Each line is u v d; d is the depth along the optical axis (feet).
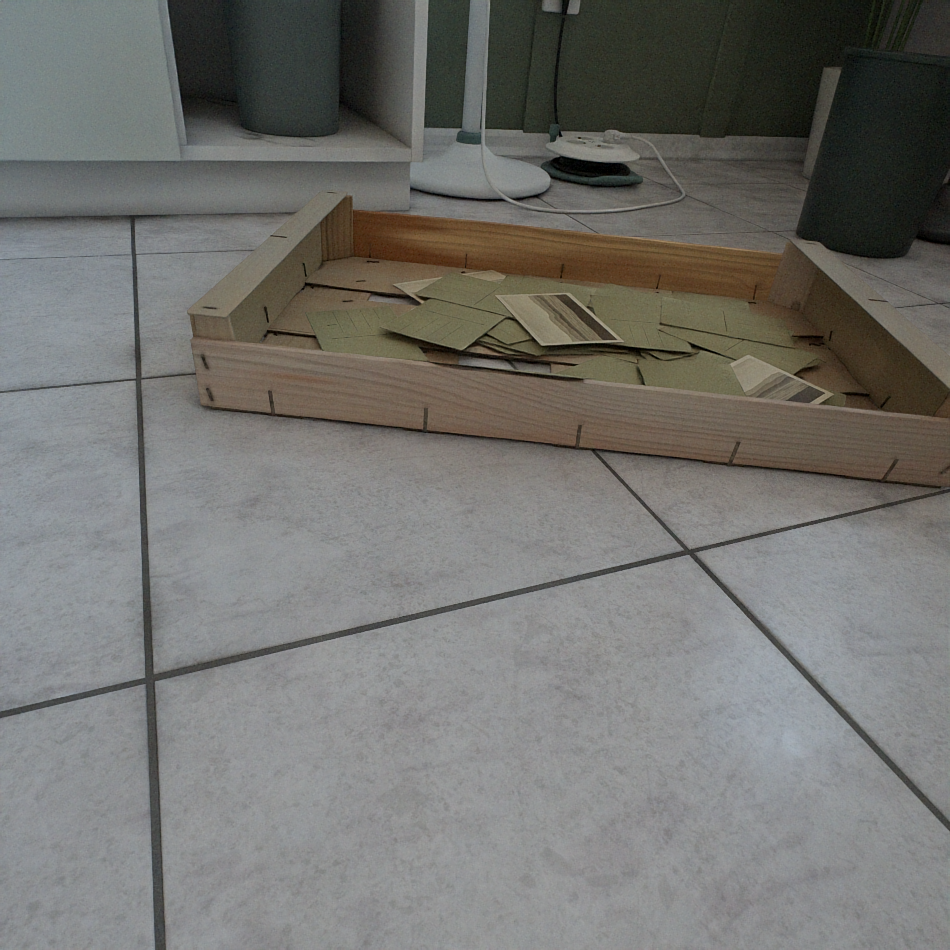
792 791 1.065
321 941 0.846
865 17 5.522
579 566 1.447
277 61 3.082
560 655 1.247
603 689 1.193
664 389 1.716
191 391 1.900
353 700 1.132
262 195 3.297
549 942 0.866
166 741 1.045
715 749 1.114
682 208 4.159
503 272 2.869
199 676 1.145
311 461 1.676
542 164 4.690
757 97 5.554
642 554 1.496
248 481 1.590
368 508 1.546
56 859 0.897
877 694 1.235
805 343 2.539
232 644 1.204
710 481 1.753
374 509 1.545
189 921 0.852
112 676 1.130
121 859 0.903
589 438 1.797
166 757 1.024
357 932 0.857
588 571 1.440
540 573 1.419
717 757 1.103
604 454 1.815
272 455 1.683
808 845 0.997
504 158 4.369
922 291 3.211
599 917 0.895
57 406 1.780
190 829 0.942
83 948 0.819
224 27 3.871
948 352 2.613
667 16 4.926
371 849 0.941
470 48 3.856
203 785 0.994
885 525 1.661
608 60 4.941
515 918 0.886
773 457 1.792
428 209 3.651
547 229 2.760
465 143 4.093
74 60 2.595
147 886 0.880
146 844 0.921
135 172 3.050
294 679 1.156
